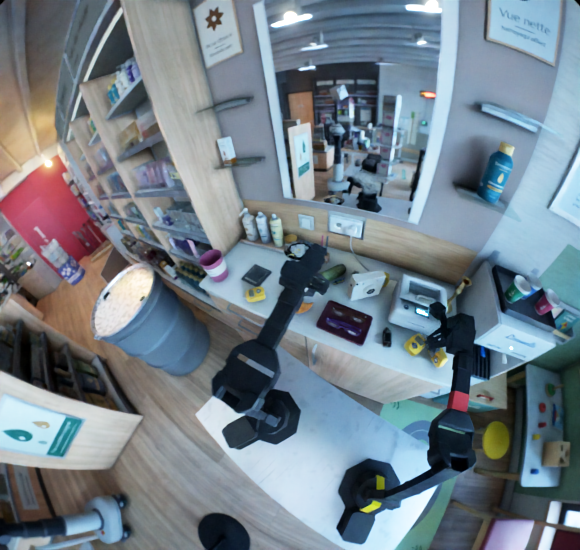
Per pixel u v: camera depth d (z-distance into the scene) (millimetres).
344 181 643
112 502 550
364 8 175
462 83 223
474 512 347
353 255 910
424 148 415
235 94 531
